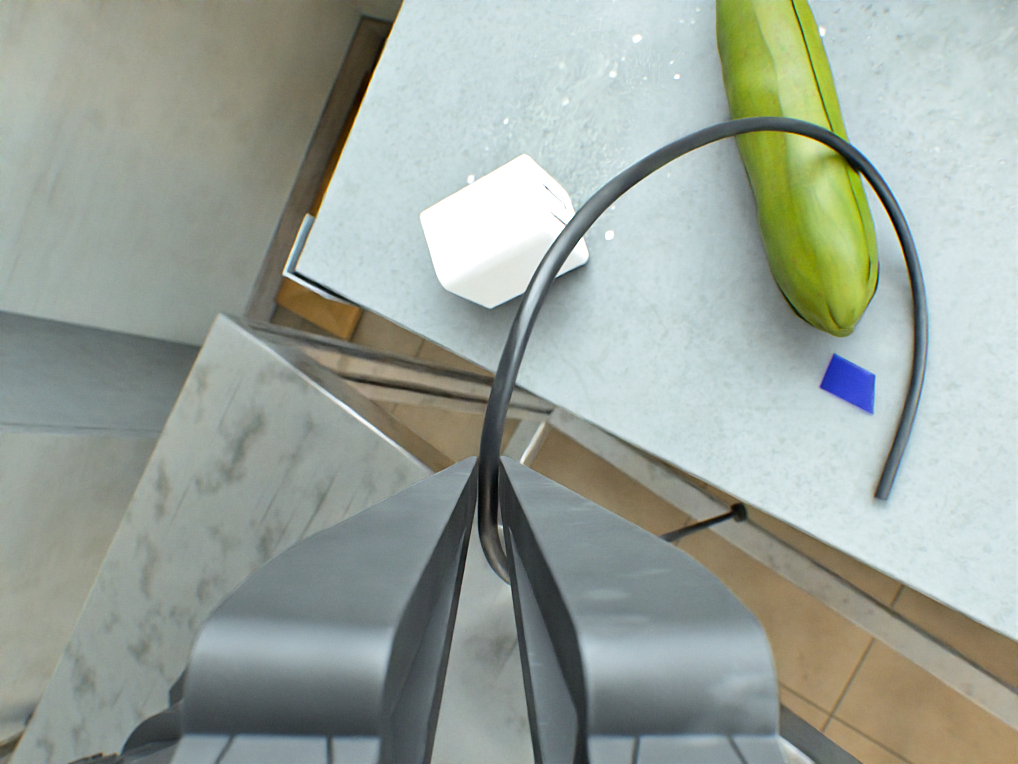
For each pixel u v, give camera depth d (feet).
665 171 0.930
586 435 3.459
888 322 0.799
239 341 1.773
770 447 0.844
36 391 2.802
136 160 3.857
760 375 0.856
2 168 3.355
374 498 1.552
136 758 1.287
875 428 0.796
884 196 0.746
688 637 0.234
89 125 3.581
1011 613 0.725
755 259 0.870
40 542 2.669
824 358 0.826
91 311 4.018
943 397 0.769
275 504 1.676
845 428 0.810
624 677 0.226
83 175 3.663
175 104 3.898
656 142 0.939
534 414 3.400
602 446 3.418
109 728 1.874
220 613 0.236
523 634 0.376
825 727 3.297
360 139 1.166
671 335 0.908
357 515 0.339
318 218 1.193
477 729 1.395
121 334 4.127
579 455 3.951
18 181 3.430
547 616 0.295
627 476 3.818
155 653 1.816
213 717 0.221
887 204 0.750
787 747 1.146
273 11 4.125
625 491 3.816
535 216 0.838
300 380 1.674
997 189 0.760
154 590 1.836
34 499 2.575
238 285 4.772
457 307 1.056
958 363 0.765
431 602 0.310
